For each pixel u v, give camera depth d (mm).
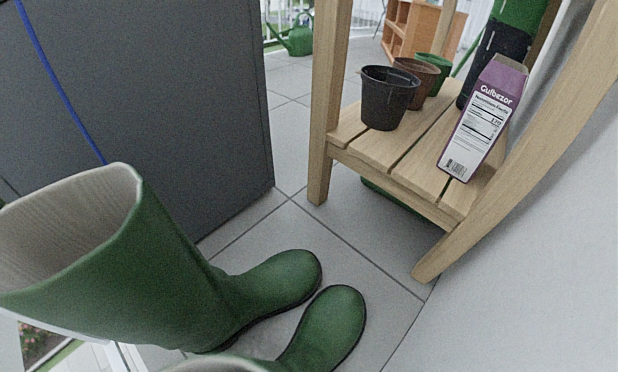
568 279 95
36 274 102
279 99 944
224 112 351
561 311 86
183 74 263
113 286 101
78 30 141
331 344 299
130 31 182
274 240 495
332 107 363
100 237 156
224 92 328
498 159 369
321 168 461
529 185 188
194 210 419
